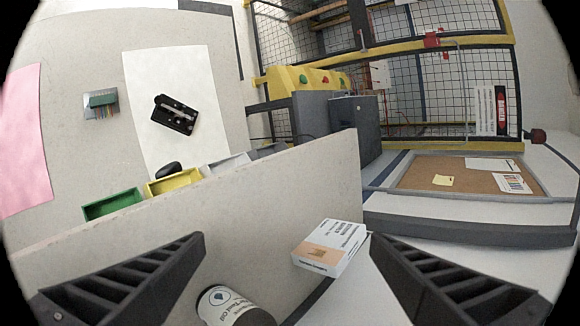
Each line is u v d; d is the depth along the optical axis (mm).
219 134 761
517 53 1341
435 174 864
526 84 1374
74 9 744
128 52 495
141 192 559
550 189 470
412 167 1009
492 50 1528
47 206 342
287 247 338
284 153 328
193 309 213
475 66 1708
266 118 2117
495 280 52
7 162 234
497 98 897
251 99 1966
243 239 272
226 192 253
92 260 137
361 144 1006
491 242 368
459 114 1965
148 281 61
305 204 370
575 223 198
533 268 253
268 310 307
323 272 312
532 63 1247
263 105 987
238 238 266
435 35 997
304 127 898
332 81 1181
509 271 288
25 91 265
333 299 378
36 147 315
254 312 189
